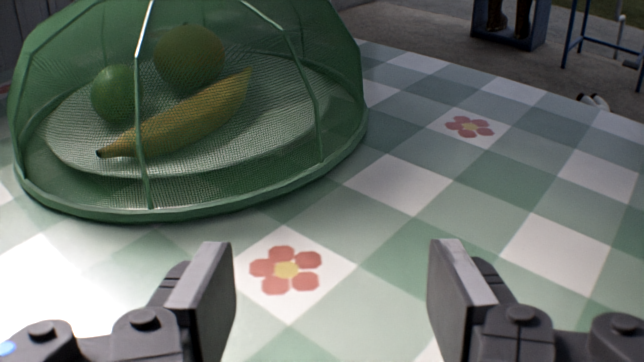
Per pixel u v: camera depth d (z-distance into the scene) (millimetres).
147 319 82
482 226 316
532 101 484
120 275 282
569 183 357
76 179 372
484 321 90
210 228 319
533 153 395
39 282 275
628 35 3482
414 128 432
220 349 110
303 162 386
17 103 325
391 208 335
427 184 358
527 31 2990
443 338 108
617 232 306
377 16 3575
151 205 315
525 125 438
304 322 253
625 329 72
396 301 264
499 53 2895
